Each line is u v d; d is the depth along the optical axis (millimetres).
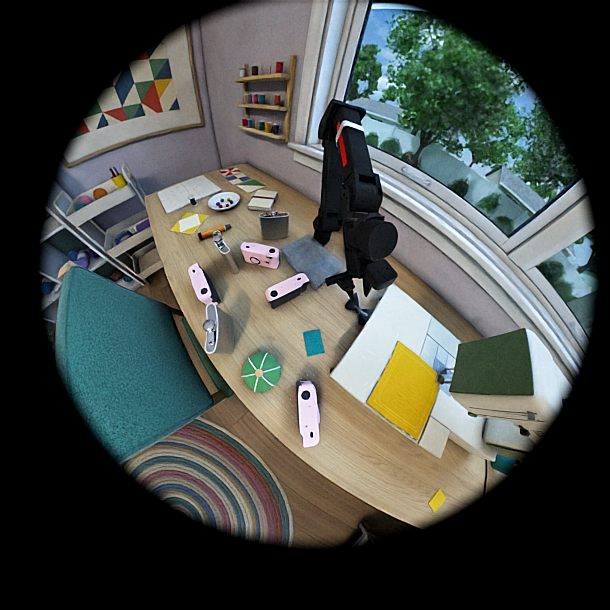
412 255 501
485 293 361
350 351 267
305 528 304
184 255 385
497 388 108
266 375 237
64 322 89
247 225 506
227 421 611
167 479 306
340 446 210
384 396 222
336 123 256
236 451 521
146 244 987
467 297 417
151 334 274
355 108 235
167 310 406
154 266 856
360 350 271
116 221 680
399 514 118
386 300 349
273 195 609
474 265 346
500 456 155
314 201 681
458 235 333
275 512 346
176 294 317
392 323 316
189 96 565
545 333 217
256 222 523
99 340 134
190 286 339
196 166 968
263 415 225
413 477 170
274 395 252
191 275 300
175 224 441
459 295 437
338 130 251
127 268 704
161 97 454
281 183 732
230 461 479
